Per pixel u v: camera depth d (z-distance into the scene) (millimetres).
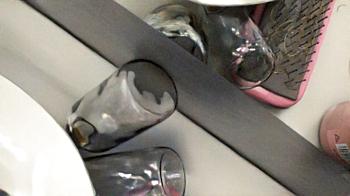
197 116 284
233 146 298
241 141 268
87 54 299
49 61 293
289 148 214
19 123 236
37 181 250
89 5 209
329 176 212
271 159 261
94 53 300
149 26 182
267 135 219
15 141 244
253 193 303
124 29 209
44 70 292
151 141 297
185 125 303
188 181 297
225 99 209
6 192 274
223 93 202
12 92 219
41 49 294
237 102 201
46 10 282
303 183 264
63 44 297
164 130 299
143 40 206
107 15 206
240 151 298
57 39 297
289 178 277
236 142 280
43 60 293
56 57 295
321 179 228
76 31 283
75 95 293
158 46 200
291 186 296
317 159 200
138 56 240
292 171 254
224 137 290
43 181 248
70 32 298
